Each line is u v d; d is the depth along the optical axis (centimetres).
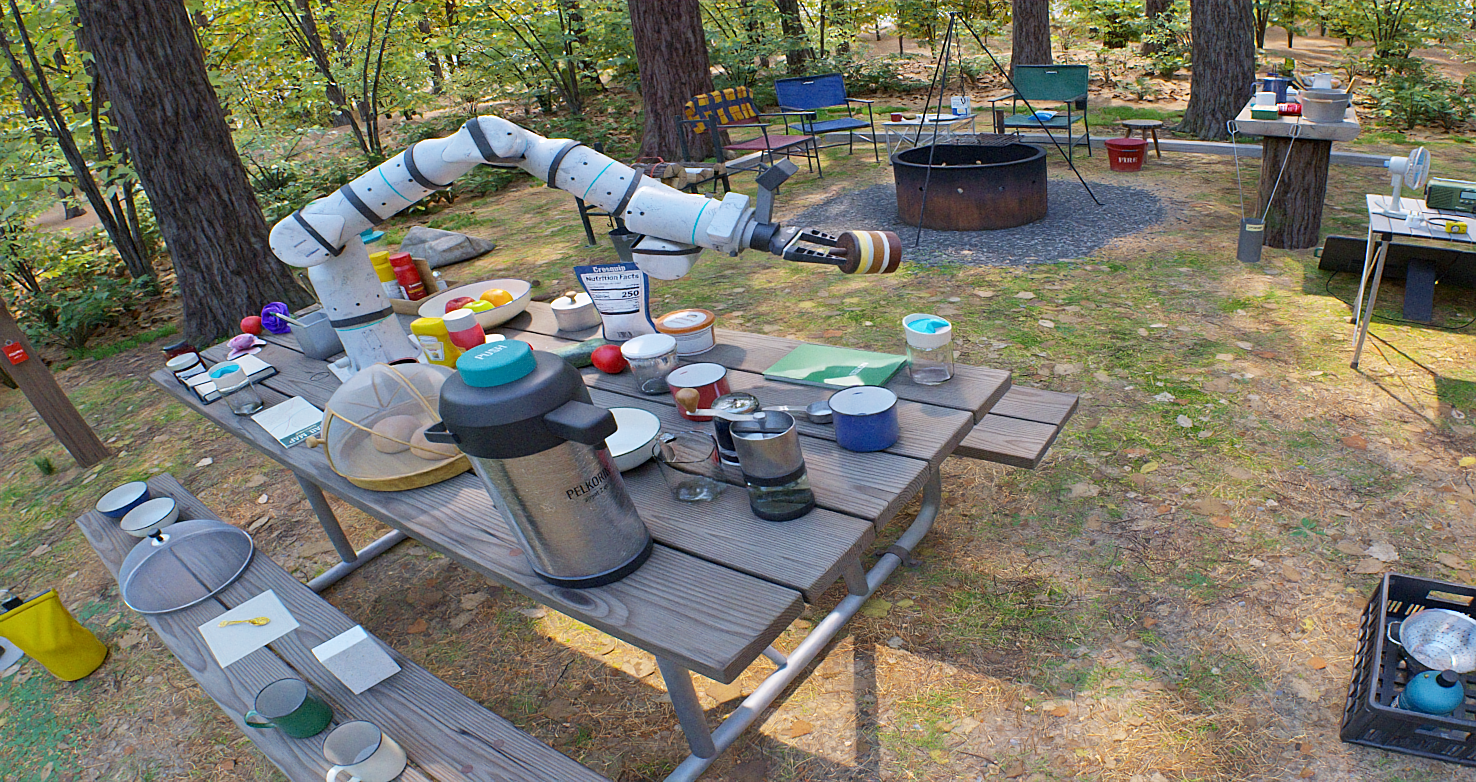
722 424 100.2
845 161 625.5
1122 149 504.3
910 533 180.2
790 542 87.2
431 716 95.3
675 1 612.6
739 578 82.0
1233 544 166.0
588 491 76.4
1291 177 325.3
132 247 470.9
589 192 132.3
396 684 101.4
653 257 129.3
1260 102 336.7
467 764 87.2
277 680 93.2
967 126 752.6
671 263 129.6
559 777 85.2
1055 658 142.5
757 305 337.6
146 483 154.1
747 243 124.2
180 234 346.6
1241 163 522.7
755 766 124.8
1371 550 155.5
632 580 83.0
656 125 679.6
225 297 368.1
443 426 78.1
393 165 121.0
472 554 89.1
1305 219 335.7
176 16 299.6
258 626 113.7
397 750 86.3
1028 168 396.2
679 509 95.1
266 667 104.3
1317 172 321.8
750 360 133.6
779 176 116.0
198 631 112.2
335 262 133.0
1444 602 126.3
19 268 493.3
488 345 72.9
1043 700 132.7
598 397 126.1
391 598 175.2
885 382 121.0
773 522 91.0
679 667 110.8
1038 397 165.3
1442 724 96.8
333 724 93.4
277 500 221.8
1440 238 193.4
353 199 120.6
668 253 127.7
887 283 347.1
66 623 143.2
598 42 1285.3
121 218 456.5
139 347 393.1
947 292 330.5
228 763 123.7
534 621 166.0
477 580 180.7
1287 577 152.8
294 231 119.5
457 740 91.2
